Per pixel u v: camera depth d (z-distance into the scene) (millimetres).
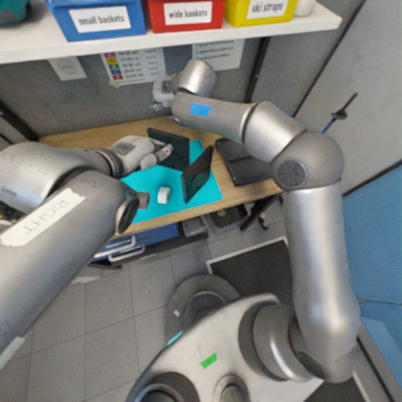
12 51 320
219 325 499
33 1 421
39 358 1043
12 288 108
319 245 255
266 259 1353
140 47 372
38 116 703
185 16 355
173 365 456
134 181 670
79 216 148
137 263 1308
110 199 171
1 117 667
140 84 714
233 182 674
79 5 301
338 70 824
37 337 1088
